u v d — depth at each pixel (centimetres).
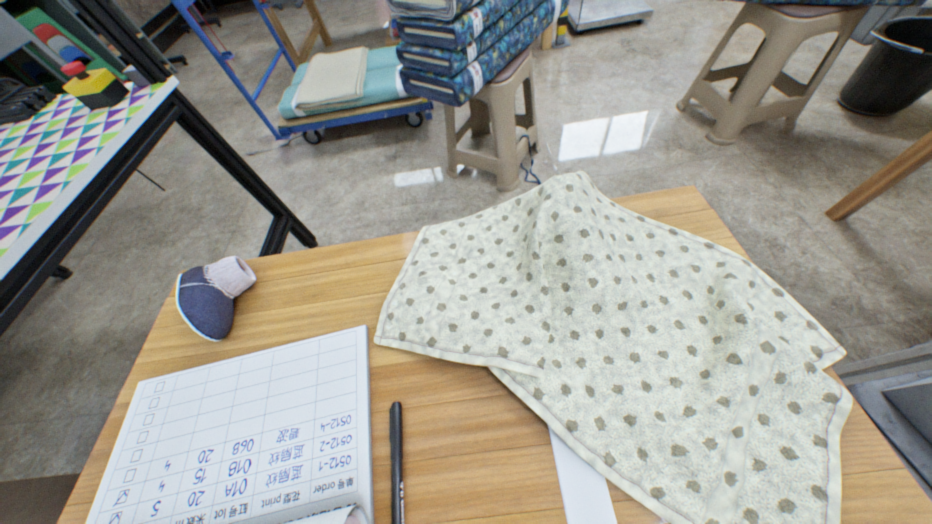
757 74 115.4
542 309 32.7
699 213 39.7
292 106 153.7
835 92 144.5
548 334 31.8
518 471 27.5
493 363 29.6
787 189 118.7
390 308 36.1
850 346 87.3
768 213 114.1
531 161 143.9
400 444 29.1
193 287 37.0
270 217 148.7
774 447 25.7
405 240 43.7
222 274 38.8
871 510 23.3
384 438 30.3
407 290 36.8
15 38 155.0
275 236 109.6
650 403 28.5
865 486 24.1
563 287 34.5
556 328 33.4
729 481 24.6
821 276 99.0
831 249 103.5
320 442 30.2
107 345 120.7
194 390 34.8
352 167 161.4
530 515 25.7
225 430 32.0
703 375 28.9
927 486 60.5
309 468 29.1
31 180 58.0
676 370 29.8
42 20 184.7
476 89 95.5
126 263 144.4
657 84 165.9
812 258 102.6
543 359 30.1
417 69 94.3
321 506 27.3
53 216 53.1
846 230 106.4
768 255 105.2
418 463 28.8
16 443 103.9
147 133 71.5
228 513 27.9
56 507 91.1
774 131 136.1
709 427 26.4
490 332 32.0
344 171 160.5
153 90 73.5
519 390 29.3
